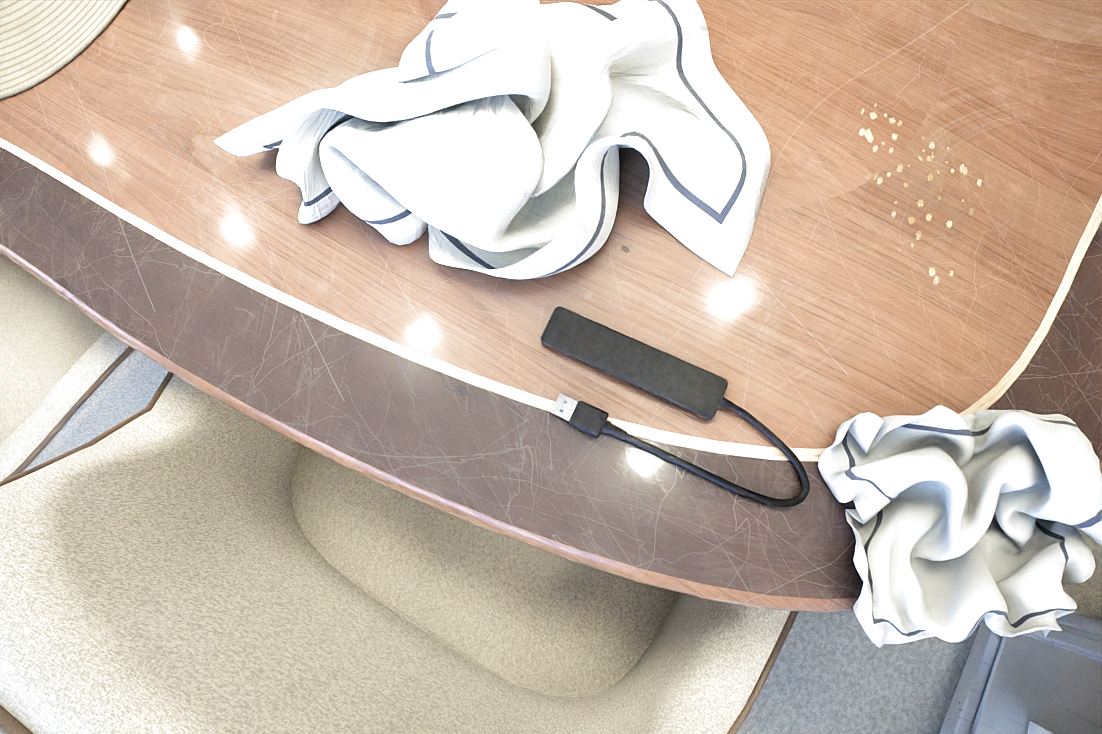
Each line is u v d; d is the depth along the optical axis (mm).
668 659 500
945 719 874
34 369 701
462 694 522
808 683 1002
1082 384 354
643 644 592
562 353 377
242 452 557
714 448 364
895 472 322
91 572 349
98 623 325
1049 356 360
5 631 304
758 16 427
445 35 344
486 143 340
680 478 361
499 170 343
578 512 361
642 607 599
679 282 387
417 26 445
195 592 426
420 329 393
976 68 408
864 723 978
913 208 388
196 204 425
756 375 371
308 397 388
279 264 410
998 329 366
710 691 424
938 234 383
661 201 388
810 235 388
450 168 343
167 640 356
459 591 614
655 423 369
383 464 375
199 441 495
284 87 442
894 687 987
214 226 420
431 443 376
